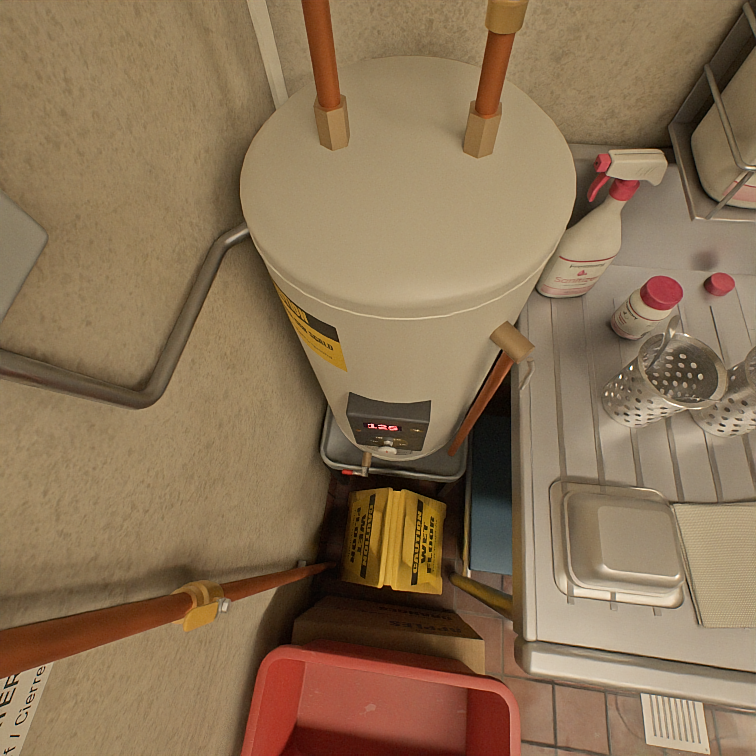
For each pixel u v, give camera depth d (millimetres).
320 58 340
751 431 600
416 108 435
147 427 378
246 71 501
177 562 454
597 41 491
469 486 1247
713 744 1171
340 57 543
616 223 596
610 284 761
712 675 505
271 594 827
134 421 359
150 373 374
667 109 552
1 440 242
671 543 519
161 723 454
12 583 259
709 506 590
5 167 229
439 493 1387
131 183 327
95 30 279
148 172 345
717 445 632
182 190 395
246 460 624
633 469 622
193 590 414
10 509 252
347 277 364
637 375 562
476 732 784
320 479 1211
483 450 1250
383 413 601
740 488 605
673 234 693
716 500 600
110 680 361
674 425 648
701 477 614
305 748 840
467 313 389
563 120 583
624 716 1204
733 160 456
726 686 499
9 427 246
